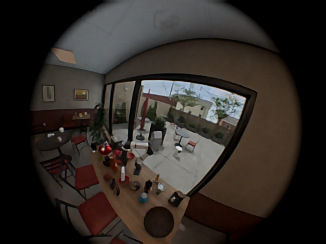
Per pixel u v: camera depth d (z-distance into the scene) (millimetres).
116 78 1517
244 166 396
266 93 241
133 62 1043
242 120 425
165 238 190
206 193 612
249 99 361
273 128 234
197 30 334
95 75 1994
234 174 447
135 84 1074
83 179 487
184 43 527
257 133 330
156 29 413
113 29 343
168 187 664
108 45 619
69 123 1521
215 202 541
